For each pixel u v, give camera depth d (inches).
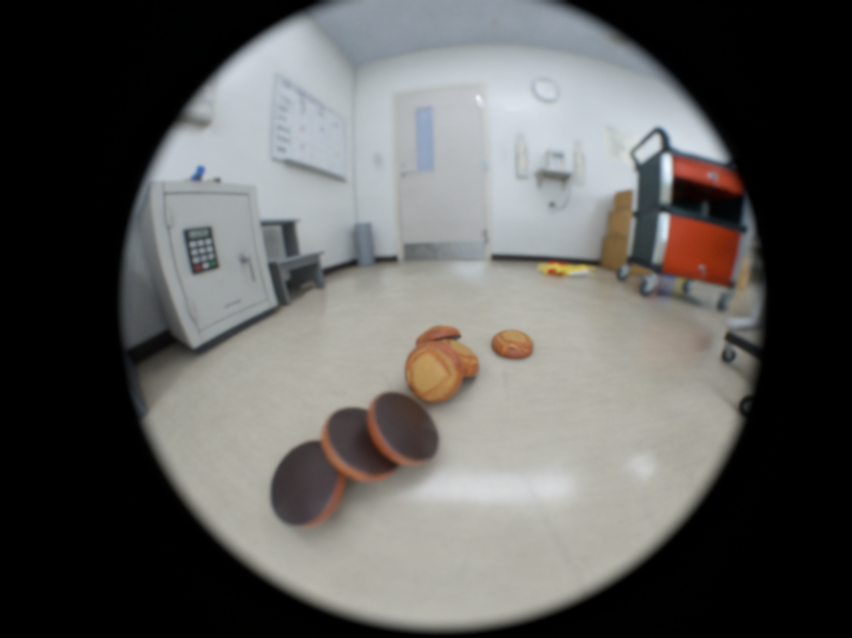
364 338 21.53
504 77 48.60
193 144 13.68
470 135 61.64
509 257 78.45
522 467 7.81
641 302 28.90
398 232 81.16
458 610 2.20
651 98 34.35
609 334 19.32
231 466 5.75
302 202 48.80
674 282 47.66
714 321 17.45
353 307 31.46
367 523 5.32
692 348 13.15
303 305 33.52
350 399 12.77
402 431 8.26
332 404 12.12
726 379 7.36
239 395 11.09
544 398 12.21
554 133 55.47
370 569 3.48
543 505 5.73
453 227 77.29
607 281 45.51
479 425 10.76
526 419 10.76
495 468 8.00
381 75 53.05
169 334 15.78
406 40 40.30
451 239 79.29
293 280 46.33
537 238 73.67
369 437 8.21
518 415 11.16
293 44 21.18
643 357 14.17
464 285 42.24
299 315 28.61
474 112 57.30
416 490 7.07
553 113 51.85
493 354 17.99
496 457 8.60
